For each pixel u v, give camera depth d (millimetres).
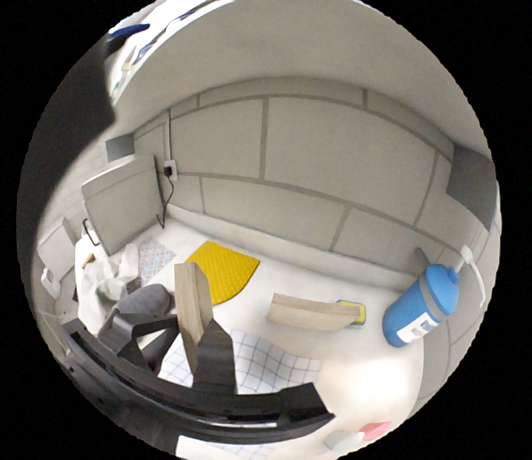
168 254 415
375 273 300
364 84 111
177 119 343
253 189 373
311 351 199
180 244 464
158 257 396
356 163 229
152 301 222
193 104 295
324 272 380
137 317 55
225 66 139
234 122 293
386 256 281
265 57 113
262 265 415
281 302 211
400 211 215
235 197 410
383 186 218
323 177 280
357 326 217
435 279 93
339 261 340
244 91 235
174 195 541
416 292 135
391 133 151
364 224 282
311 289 342
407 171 167
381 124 155
